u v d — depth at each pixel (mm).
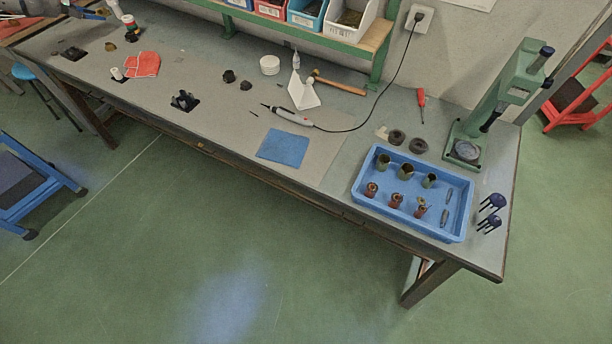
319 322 1456
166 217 1763
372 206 917
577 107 2066
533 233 1746
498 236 898
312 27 982
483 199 971
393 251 1668
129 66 1320
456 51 1099
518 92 770
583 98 1888
